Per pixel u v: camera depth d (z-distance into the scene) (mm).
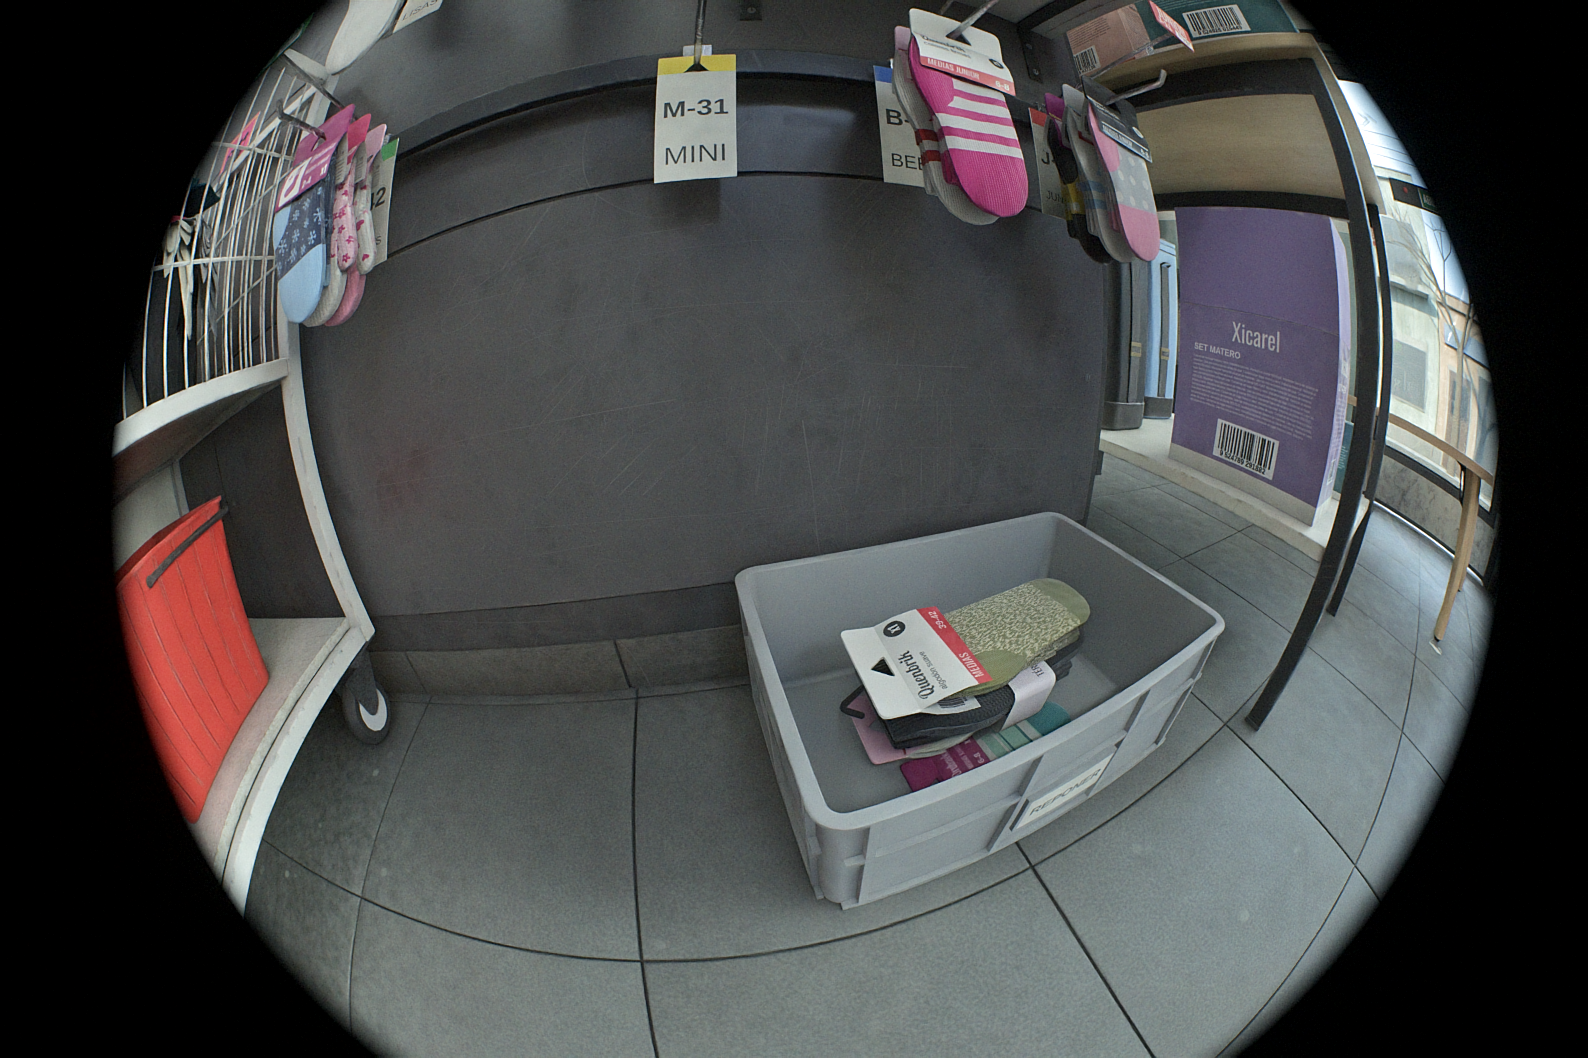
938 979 172
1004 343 425
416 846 215
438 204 245
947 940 202
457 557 369
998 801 228
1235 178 370
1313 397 235
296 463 239
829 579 438
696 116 252
